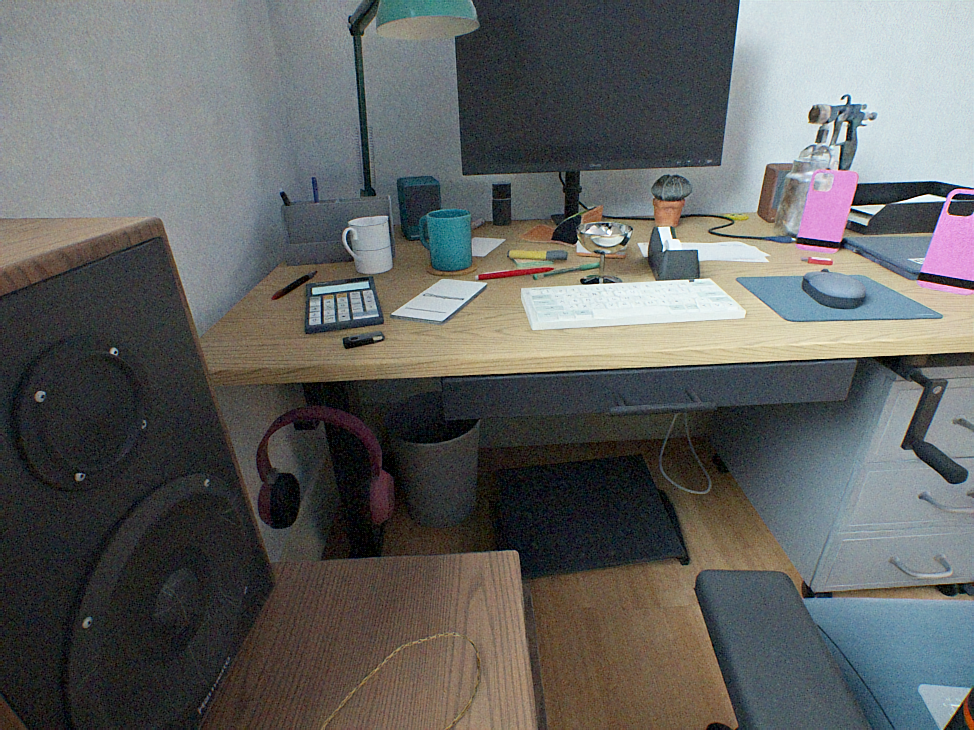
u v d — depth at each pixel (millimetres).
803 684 352
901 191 1323
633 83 1006
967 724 391
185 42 794
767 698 345
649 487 1339
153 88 708
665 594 1167
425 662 310
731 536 1312
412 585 360
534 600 1163
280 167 1168
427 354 656
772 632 387
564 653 1050
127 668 221
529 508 1291
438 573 368
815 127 1291
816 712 336
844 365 671
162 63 731
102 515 208
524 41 962
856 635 582
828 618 607
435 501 1311
